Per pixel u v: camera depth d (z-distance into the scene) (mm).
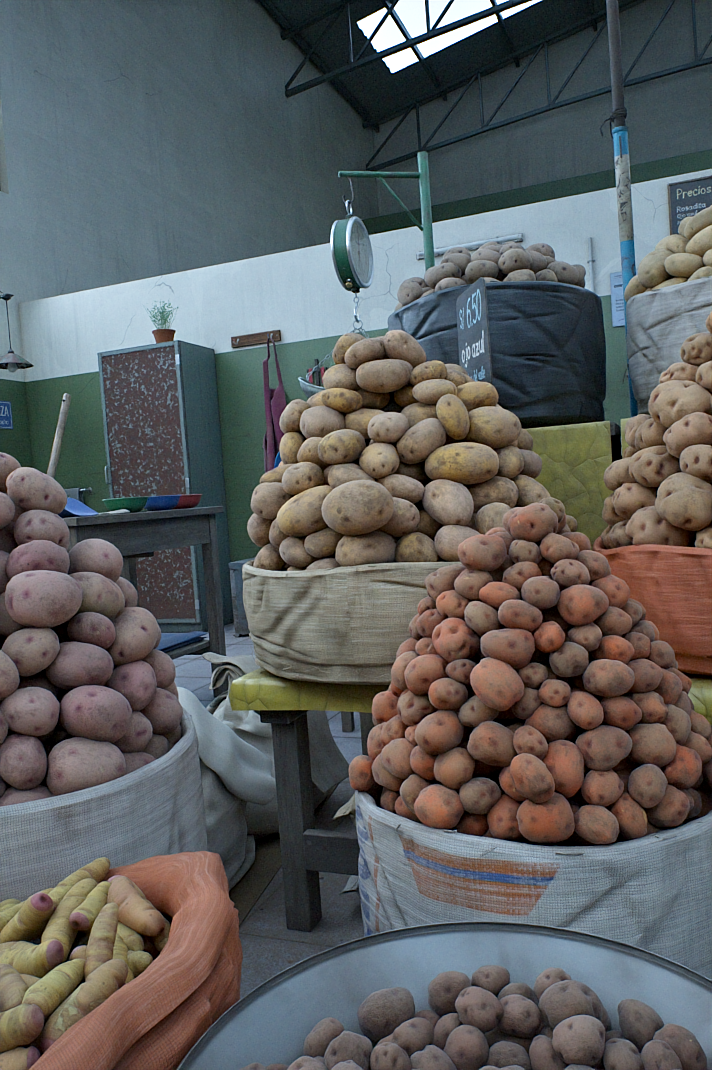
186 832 1095
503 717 939
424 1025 600
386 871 957
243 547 5586
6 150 6116
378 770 1007
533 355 1877
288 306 5353
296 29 10639
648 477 1338
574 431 1833
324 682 1385
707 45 11621
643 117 12411
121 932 729
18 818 912
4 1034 578
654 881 849
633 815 857
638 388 1971
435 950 711
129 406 5330
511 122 12676
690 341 1402
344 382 1534
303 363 5340
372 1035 633
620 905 845
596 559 989
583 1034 566
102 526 2801
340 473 1387
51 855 927
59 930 723
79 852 944
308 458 1490
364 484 1303
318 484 1440
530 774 836
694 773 891
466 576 987
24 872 915
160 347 5213
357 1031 655
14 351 6086
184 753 1108
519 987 648
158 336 5372
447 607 993
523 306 1865
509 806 877
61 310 6010
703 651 1231
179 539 3226
